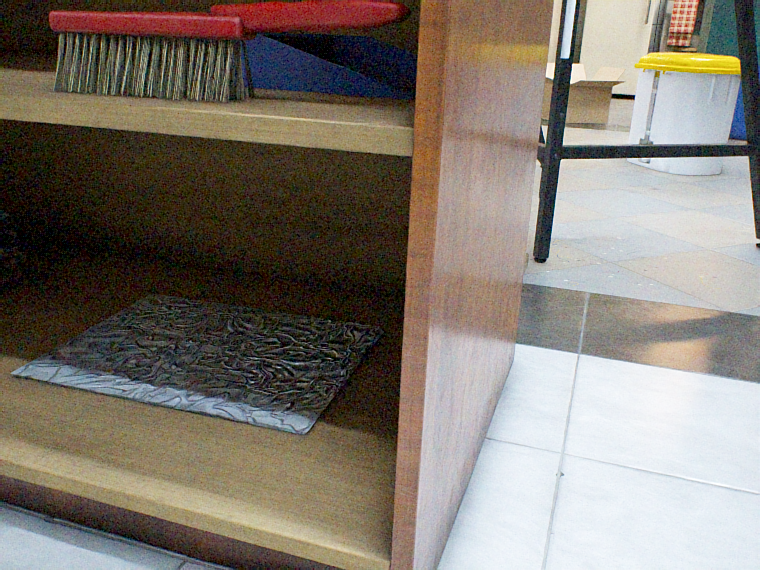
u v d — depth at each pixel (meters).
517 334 1.144
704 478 0.784
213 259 1.158
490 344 0.766
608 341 1.131
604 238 1.718
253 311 0.975
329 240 1.080
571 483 0.766
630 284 1.401
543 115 4.193
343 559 0.544
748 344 1.141
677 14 5.530
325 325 0.938
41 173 1.216
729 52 3.774
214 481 0.617
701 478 0.784
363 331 0.921
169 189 1.143
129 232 1.196
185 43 0.525
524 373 1.012
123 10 1.070
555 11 5.503
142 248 1.197
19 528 0.665
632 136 2.786
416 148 0.424
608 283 1.401
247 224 1.117
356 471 0.639
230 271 1.145
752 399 0.964
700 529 0.702
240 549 0.616
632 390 0.976
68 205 1.219
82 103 0.497
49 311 0.961
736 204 2.144
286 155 1.059
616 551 0.667
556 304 1.280
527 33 0.697
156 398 0.741
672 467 0.802
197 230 1.151
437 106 0.412
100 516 0.661
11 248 1.038
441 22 0.397
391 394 0.777
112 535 0.661
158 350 0.848
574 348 1.101
